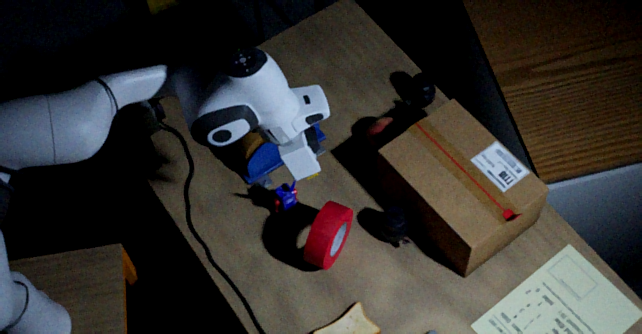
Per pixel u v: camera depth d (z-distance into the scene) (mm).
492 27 2197
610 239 2347
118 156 2778
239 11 3309
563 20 2198
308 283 1764
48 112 1200
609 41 2155
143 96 1355
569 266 1752
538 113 2050
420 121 1784
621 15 2197
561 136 2013
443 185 1700
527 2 2236
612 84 2084
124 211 2862
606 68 2111
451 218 1660
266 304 1744
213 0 3346
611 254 2457
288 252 1804
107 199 2890
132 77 1322
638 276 2647
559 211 2088
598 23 2187
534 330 1684
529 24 2196
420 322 1707
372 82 2030
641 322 1684
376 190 1873
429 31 3208
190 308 2665
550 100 2068
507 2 2239
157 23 3200
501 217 1656
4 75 3198
